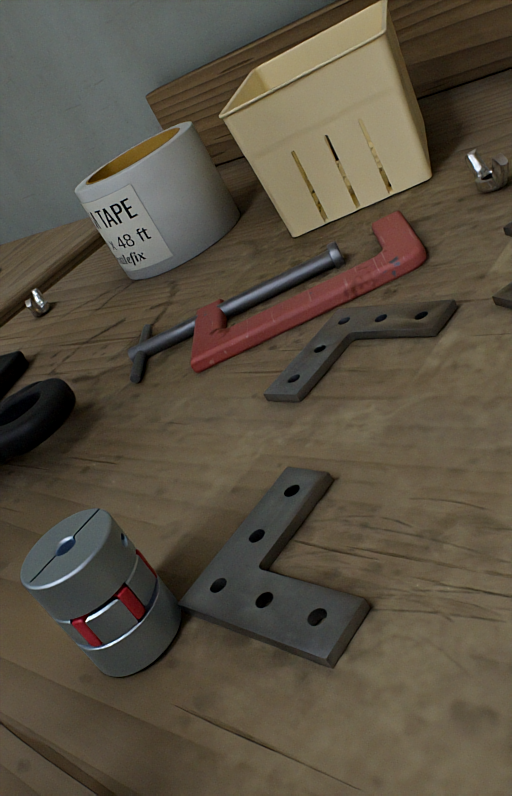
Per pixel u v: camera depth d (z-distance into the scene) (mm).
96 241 791
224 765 177
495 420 231
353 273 351
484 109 490
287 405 301
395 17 557
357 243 406
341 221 448
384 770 157
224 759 179
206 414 329
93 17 755
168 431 333
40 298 620
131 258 544
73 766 200
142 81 775
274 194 445
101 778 192
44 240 912
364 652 184
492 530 196
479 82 547
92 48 784
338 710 174
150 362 412
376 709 170
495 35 525
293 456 269
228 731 185
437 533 205
